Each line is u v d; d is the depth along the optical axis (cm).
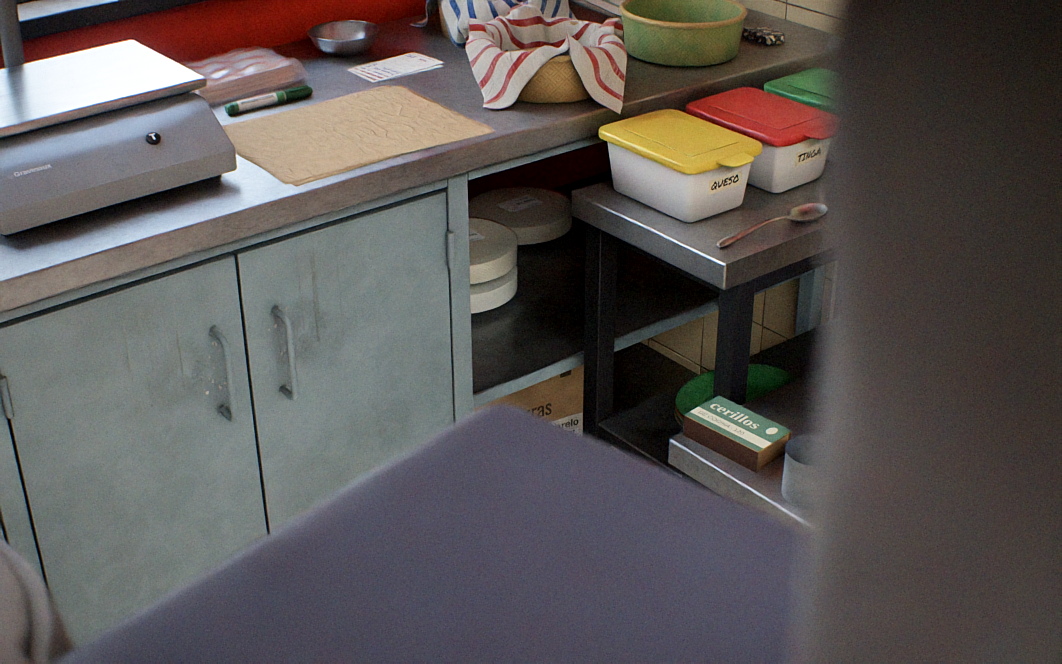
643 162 179.4
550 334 211.0
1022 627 6.9
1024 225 6.1
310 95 192.5
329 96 192.0
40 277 144.2
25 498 157.4
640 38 203.3
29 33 184.7
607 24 190.3
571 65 185.3
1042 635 6.9
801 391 180.3
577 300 220.9
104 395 157.6
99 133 158.0
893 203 6.7
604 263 192.0
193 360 163.7
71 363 153.4
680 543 23.9
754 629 21.9
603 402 203.1
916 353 6.9
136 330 157.2
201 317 162.2
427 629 22.0
